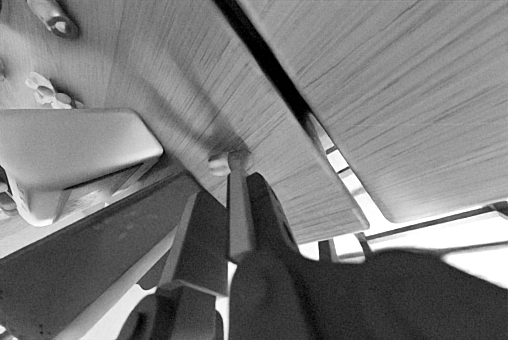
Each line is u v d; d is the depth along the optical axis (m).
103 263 0.061
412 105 0.058
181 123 0.105
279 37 0.064
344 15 0.055
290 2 0.058
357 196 0.787
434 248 0.750
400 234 0.593
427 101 0.056
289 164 0.087
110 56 0.103
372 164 0.071
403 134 0.062
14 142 0.062
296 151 0.082
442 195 0.066
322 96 0.067
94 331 0.509
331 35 0.058
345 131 0.070
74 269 0.055
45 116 0.071
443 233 0.708
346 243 0.932
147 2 0.079
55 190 0.070
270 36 0.066
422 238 0.752
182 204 0.099
